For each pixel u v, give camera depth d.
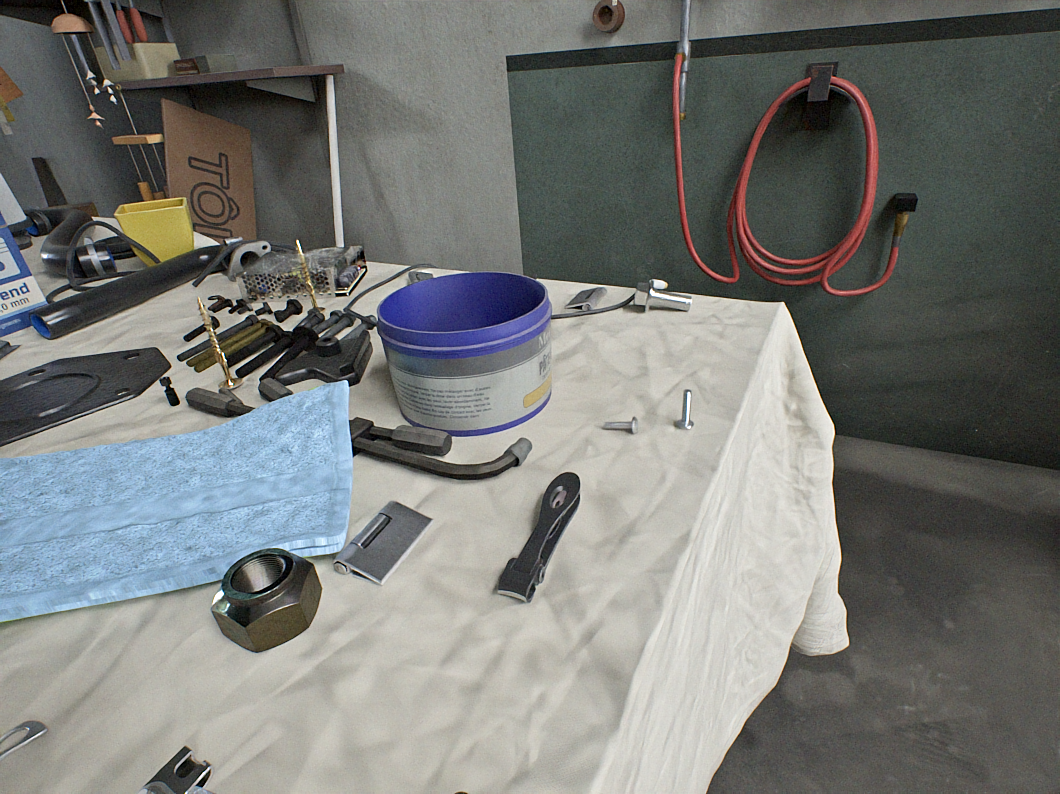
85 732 0.239
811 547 0.621
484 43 1.586
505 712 0.236
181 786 0.209
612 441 0.398
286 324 0.633
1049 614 1.141
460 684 0.248
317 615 0.285
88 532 0.326
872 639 1.121
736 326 0.548
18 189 2.820
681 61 1.340
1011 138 1.234
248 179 2.055
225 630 0.269
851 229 1.408
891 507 1.431
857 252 1.457
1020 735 0.951
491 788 0.211
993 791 0.884
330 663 0.261
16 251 0.661
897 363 1.545
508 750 0.222
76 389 0.517
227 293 0.743
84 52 2.198
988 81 1.205
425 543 0.324
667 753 0.332
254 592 0.261
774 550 0.608
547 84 1.570
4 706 0.252
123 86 1.806
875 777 0.911
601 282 1.785
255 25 1.851
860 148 1.351
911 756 0.934
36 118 2.510
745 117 1.416
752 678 0.652
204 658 0.267
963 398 1.520
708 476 0.354
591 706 0.234
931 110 1.265
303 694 0.248
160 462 0.384
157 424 0.461
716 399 0.435
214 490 0.353
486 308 0.493
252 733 0.234
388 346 0.404
